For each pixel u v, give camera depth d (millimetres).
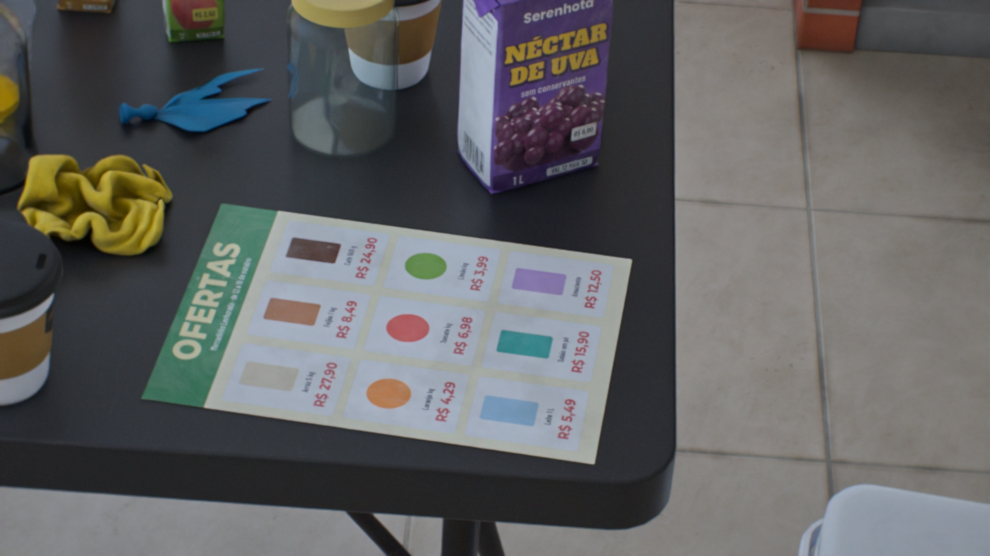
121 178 1670
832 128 3067
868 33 3190
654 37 1885
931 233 2907
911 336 2755
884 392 2678
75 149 1738
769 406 2652
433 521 2491
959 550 2021
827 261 2855
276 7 1894
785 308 2784
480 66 1670
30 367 1508
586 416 1540
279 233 1672
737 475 2564
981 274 2849
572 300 1630
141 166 1725
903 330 2763
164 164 1729
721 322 2759
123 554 2435
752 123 3068
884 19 3174
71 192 1667
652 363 1584
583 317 1616
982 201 2961
